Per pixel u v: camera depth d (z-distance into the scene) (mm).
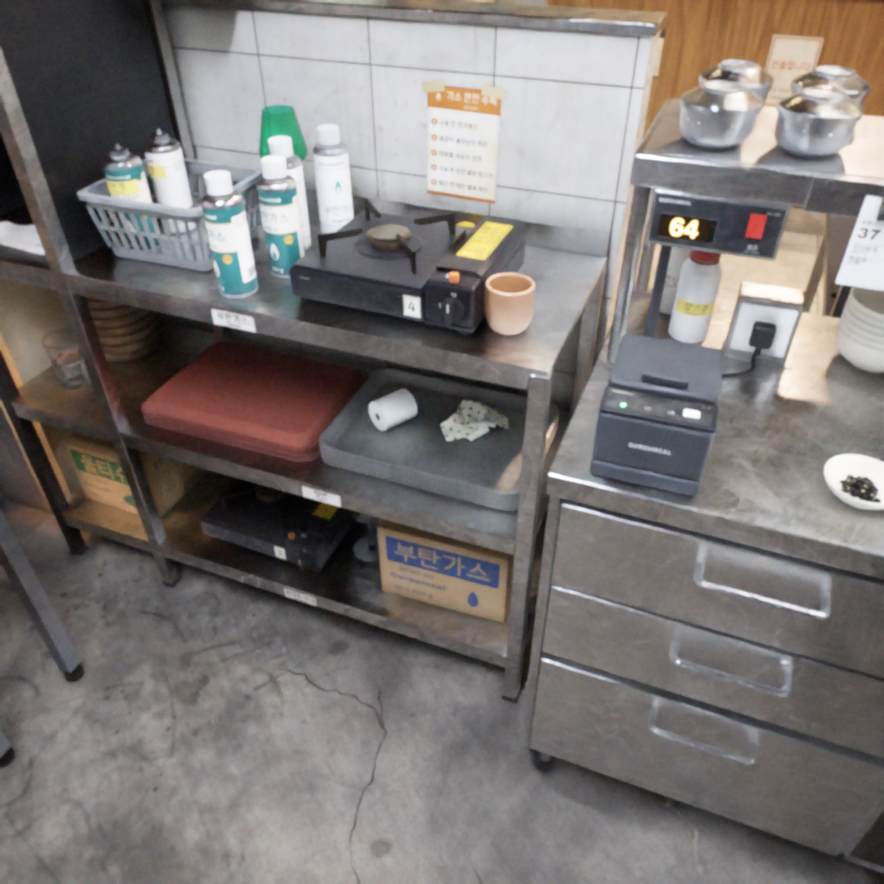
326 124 1435
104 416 1628
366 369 1837
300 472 1535
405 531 1604
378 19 1372
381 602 1725
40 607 1590
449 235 1360
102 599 1938
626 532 1035
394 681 1745
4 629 1865
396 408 1544
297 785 1552
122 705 1699
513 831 1478
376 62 1421
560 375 1686
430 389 1692
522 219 1500
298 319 1265
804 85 1056
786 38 3301
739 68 1075
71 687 1735
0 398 1737
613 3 3467
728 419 1123
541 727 1402
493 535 1397
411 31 1364
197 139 1670
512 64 1333
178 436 1631
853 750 1147
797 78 1079
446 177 1505
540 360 1161
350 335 1238
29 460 1855
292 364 1760
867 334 1162
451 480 1422
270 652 1809
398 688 1730
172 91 1561
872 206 939
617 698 1264
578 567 1111
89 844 1462
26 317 1811
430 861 1435
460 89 1392
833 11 3188
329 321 1259
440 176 1509
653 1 3405
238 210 1237
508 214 1504
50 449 1978
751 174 975
